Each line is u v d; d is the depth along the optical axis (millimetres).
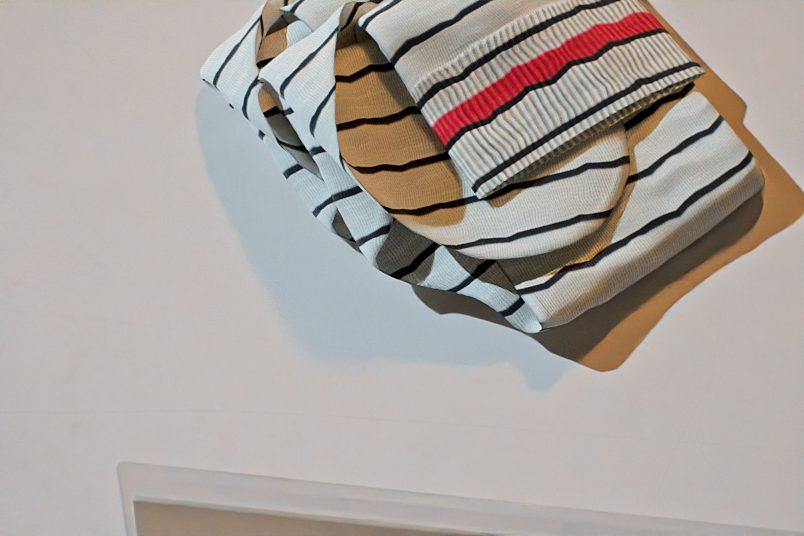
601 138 649
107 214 656
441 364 635
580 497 619
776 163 658
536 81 652
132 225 654
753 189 649
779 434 625
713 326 638
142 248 651
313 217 654
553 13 660
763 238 649
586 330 639
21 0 685
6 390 635
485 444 626
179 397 633
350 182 640
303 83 638
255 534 316
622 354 636
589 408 629
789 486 619
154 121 667
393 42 648
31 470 625
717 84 669
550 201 641
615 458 624
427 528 311
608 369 634
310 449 626
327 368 636
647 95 654
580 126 648
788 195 654
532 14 657
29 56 677
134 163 662
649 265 641
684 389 631
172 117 668
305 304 643
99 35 679
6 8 684
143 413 631
